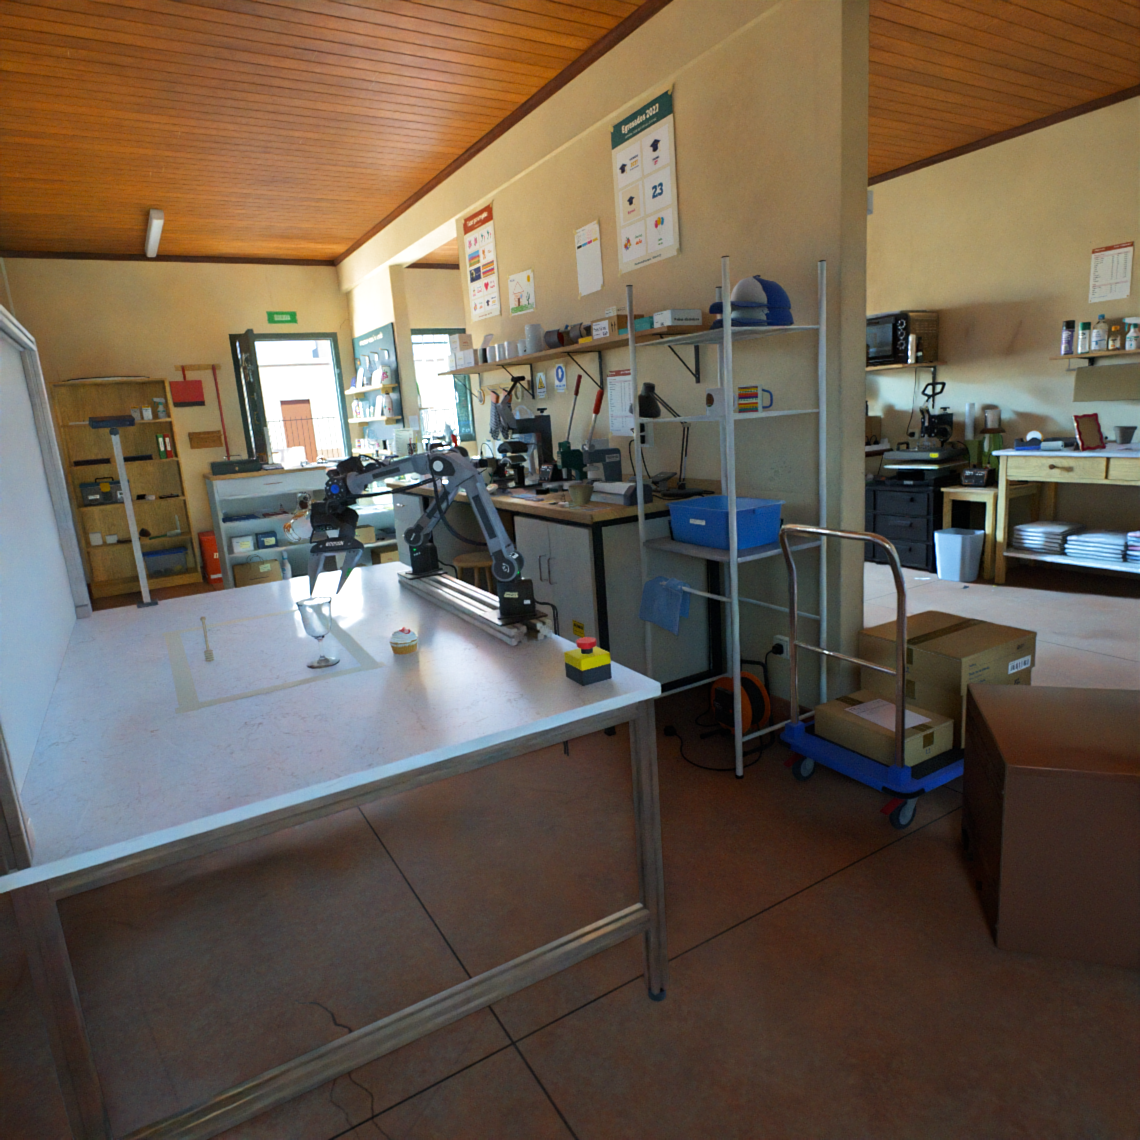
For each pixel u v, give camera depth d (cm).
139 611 238.7
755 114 255.3
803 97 237.9
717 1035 149.9
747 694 265.6
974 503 525.0
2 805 95.5
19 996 174.6
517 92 357.1
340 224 570.6
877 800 230.3
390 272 595.7
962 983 158.3
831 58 227.2
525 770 266.0
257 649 188.0
